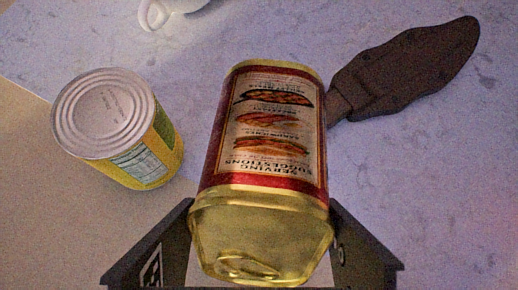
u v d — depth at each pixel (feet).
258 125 0.444
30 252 1.004
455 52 1.149
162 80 1.207
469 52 1.143
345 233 0.368
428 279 0.958
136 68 1.227
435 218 1.020
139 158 0.832
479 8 1.310
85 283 0.971
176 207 0.431
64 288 0.967
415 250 0.987
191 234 0.449
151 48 1.259
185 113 1.158
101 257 0.997
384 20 1.294
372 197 1.046
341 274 0.386
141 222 1.032
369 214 1.027
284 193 0.383
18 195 1.067
